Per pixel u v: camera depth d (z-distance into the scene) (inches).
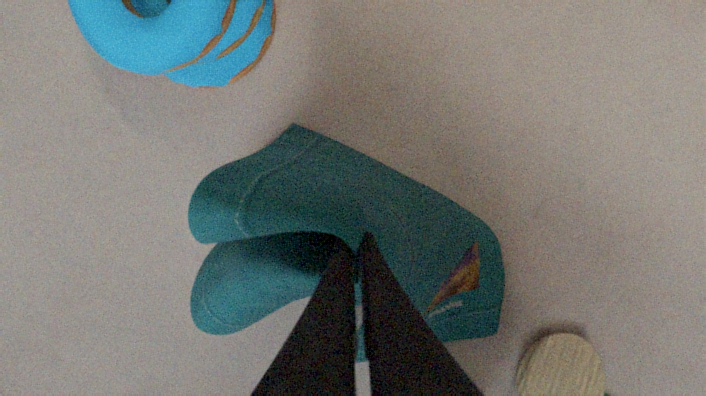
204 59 14.88
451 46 16.87
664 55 16.63
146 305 16.86
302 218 7.81
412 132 16.80
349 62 16.95
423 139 16.78
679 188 16.46
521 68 16.76
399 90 16.86
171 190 16.98
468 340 16.48
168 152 17.03
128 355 16.81
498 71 16.78
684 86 16.58
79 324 16.90
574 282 16.45
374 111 16.86
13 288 17.02
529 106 16.71
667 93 16.58
